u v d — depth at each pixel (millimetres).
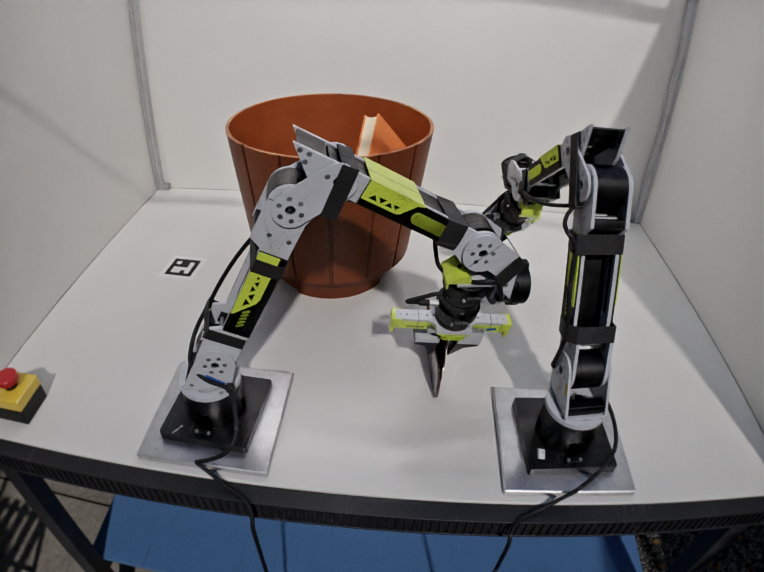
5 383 718
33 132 872
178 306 1024
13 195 840
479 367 921
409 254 1217
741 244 914
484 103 1269
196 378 702
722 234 986
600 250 654
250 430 752
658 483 718
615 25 1115
